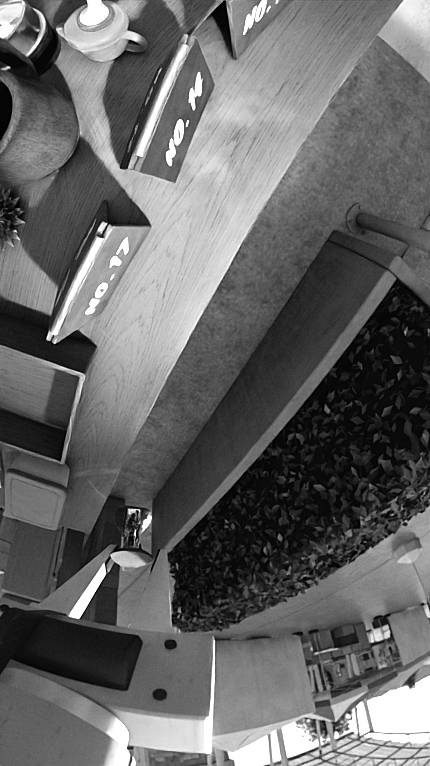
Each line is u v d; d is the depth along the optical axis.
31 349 0.393
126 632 0.125
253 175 0.355
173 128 0.249
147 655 0.110
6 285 0.399
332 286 0.950
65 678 0.086
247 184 0.362
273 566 0.863
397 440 0.671
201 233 0.398
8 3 0.090
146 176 0.344
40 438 0.520
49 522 0.634
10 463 0.620
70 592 0.169
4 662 0.075
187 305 0.458
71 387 0.511
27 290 0.410
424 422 0.619
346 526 0.701
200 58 0.196
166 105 0.205
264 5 0.167
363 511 0.675
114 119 0.291
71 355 0.427
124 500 1.852
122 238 0.311
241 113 0.302
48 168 0.261
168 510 1.584
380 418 0.722
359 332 0.883
